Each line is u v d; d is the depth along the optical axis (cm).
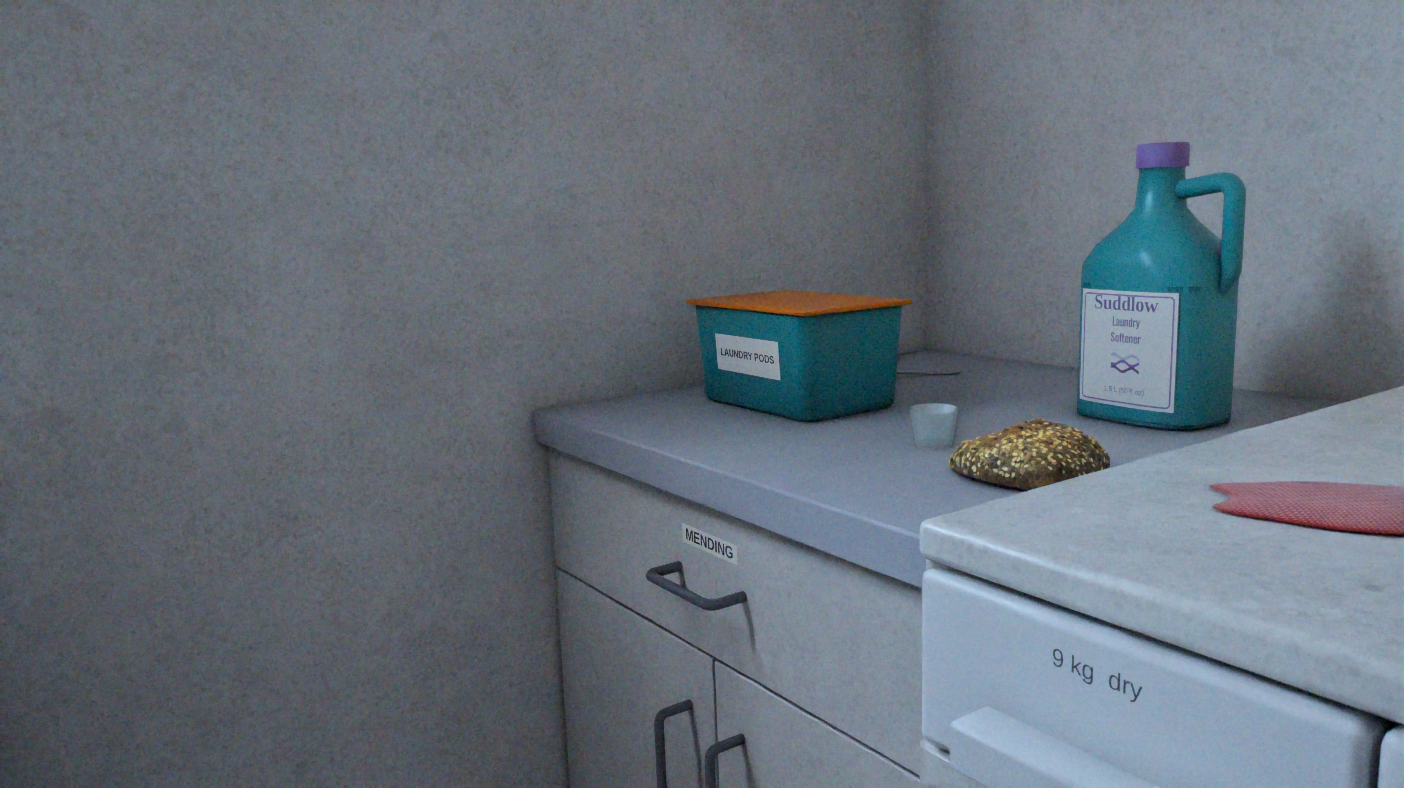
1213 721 41.4
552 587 123.5
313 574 107.5
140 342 95.8
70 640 95.7
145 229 94.9
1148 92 120.2
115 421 95.5
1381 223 102.1
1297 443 66.3
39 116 89.3
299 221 102.3
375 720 113.3
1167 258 94.5
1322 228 106.6
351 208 104.9
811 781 86.0
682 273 128.1
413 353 110.4
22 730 94.5
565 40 115.5
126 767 99.8
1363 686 36.7
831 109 138.0
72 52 90.0
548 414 115.1
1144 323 96.5
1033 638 48.3
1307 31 105.4
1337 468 60.3
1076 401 111.6
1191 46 115.3
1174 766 43.1
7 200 88.8
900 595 74.3
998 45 136.4
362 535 109.8
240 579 103.5
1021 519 53.1
